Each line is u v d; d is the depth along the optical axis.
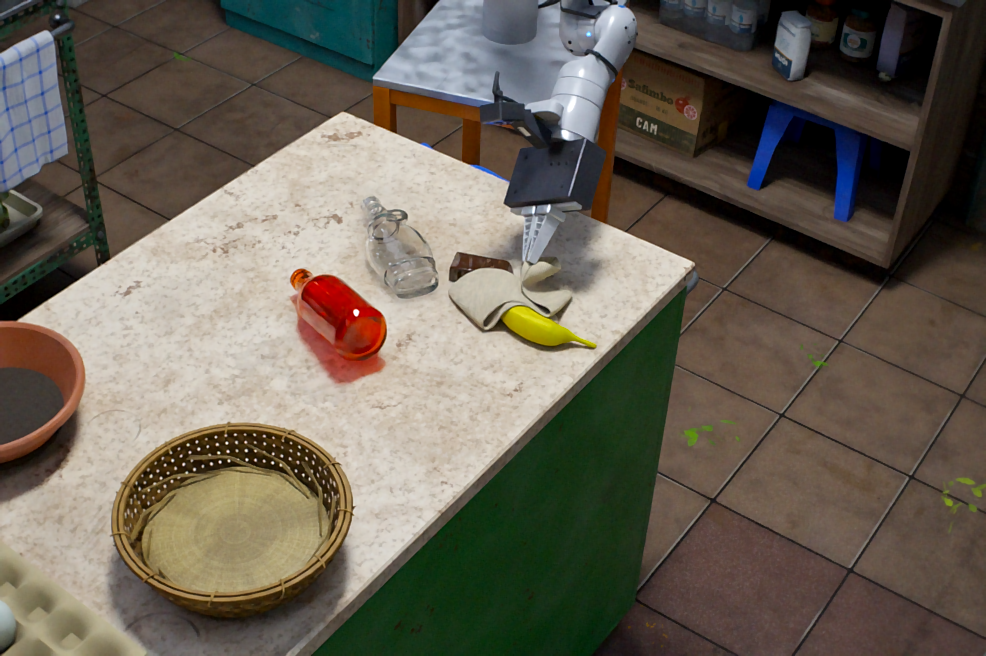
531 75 2.141
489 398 1.606
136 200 3.303
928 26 3.113
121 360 1.638
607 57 1.760
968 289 3.121
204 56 3.870
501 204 1.914
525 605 1.824
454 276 1.769
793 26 2.980
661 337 1.830
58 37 2.495
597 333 1.703
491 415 1.584
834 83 3.054
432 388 1.617
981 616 2.373
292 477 1.443
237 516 1.406
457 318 1.718
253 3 3.862
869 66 3.126
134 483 1.385
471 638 1.705
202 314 1.710
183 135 3.537
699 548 2.493
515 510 1.646
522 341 1.687
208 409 1.577
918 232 3.275
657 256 1.830
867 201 3.217
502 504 1.603
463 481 1.501
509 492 1.605
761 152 3.180
